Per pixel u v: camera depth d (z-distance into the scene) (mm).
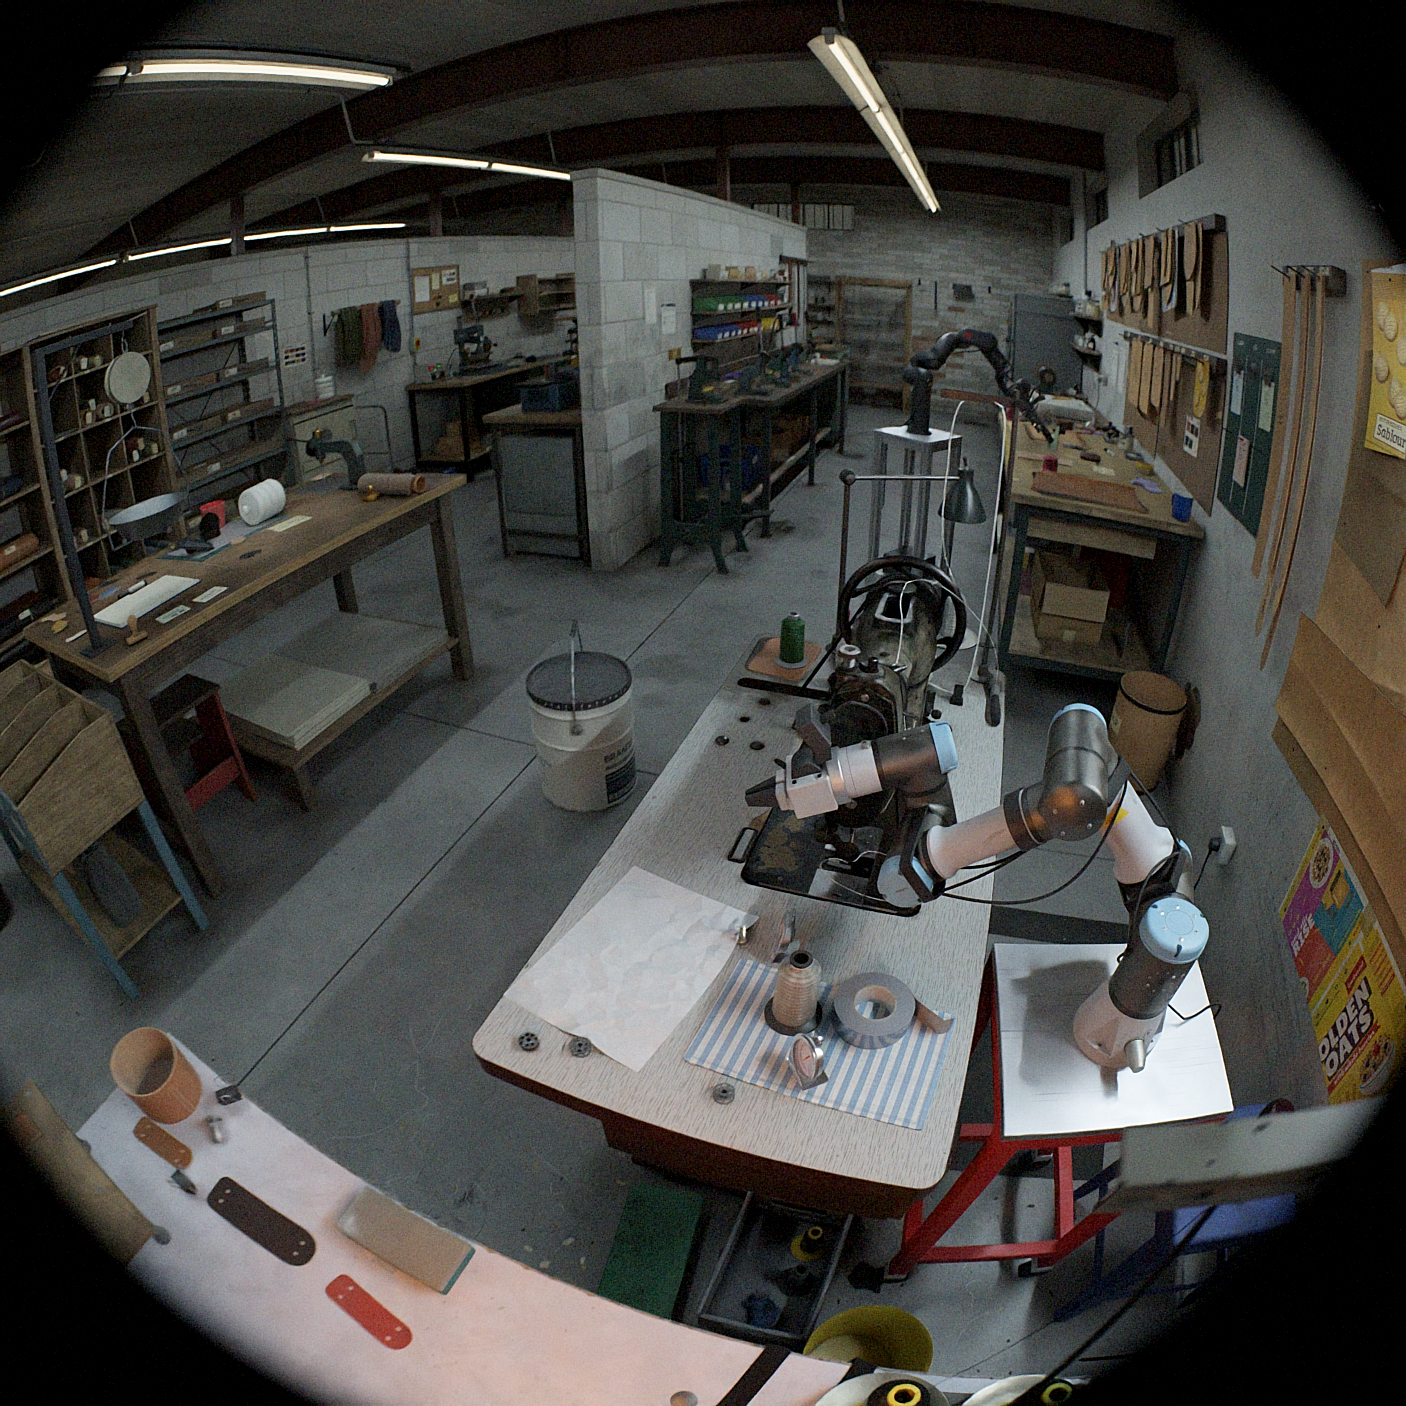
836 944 955
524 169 4719
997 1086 746
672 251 4110
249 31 1703
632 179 3445
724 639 3430
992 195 5810
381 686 2689
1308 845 1149
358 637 2998
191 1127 625
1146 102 2349
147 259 5935
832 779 881
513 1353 453
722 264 4530
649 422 4267
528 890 2077
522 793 2476
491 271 6587
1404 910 700
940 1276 1015
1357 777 978
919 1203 1026
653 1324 496
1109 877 1982
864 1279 1038
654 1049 815
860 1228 1151
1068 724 762
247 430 4435
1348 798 1001
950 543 3587
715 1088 753
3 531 2739
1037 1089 706
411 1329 460
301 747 2349
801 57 2428
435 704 2981
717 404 3802
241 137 3140
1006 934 1843
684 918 1009
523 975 915
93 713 1535
